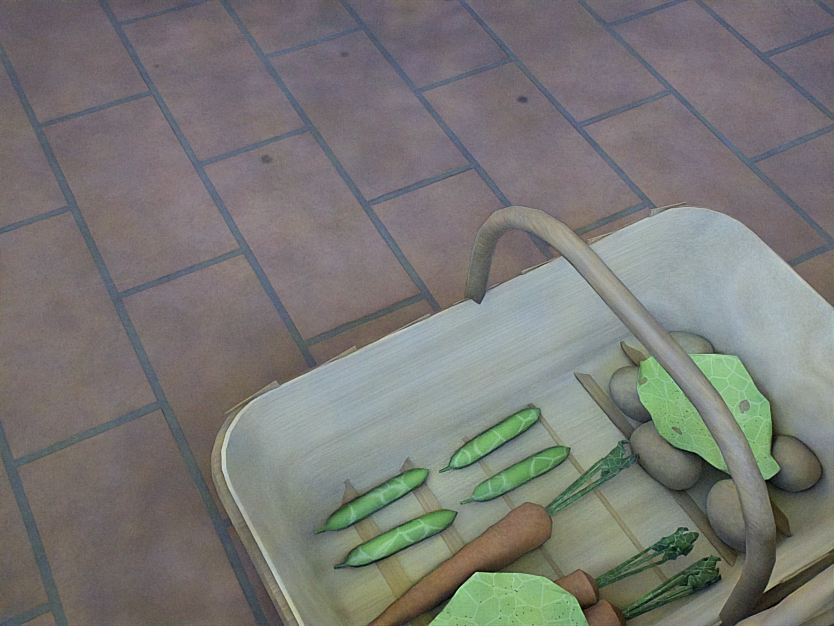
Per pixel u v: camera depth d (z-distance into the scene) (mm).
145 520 694
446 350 692
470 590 636
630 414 736
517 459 726
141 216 868
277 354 782
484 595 634
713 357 739
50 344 783
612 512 702
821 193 907
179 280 825
